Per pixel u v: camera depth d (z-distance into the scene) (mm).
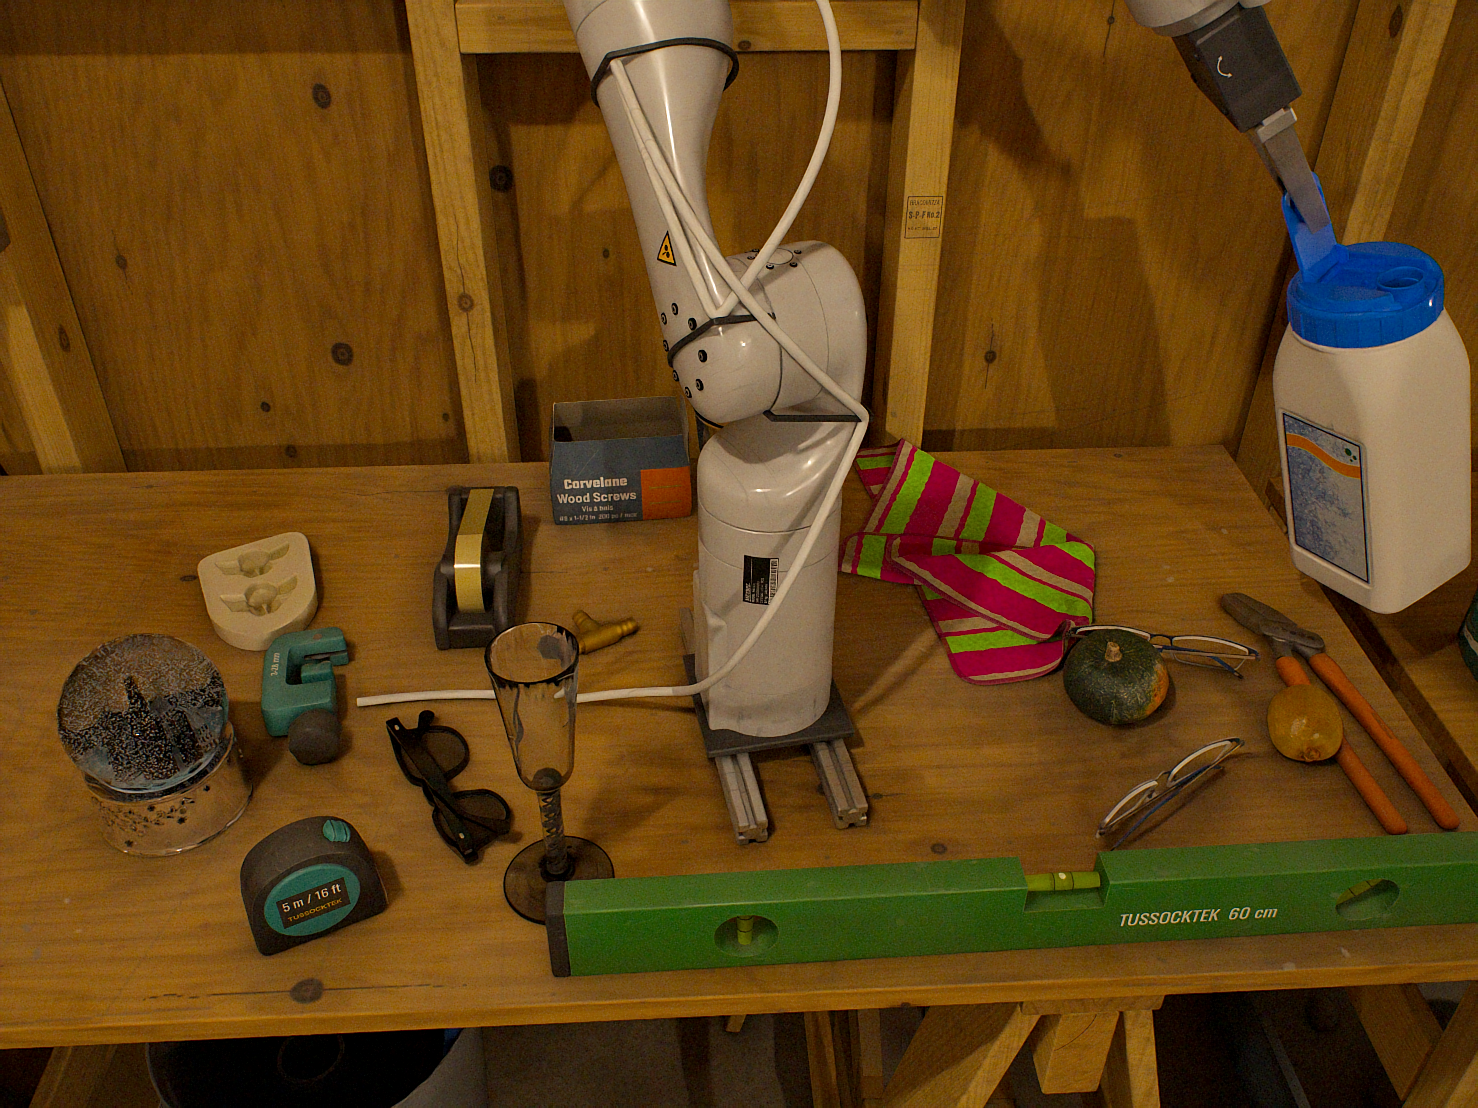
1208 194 1230
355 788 875
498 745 909
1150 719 935
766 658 839
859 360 735
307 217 1193
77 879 811
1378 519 896
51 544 1101
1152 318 1304
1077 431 1378
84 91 1116
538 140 1163
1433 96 1187
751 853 832
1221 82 756
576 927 729
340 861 751
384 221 1199
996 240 1245
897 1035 1371
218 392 1293
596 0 717
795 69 1140
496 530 1084
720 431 817
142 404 1296
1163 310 1300
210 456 1335
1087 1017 804
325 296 1239
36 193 1161
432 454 1349
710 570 822
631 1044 1562
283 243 1206
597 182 1189
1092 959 768
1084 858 830
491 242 1180
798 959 761
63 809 858
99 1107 1298
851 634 1011
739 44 1038
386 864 822
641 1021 1588
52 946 770
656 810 861
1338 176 1174
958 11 1033
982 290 1275
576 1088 1515
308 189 1178
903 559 1066
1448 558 938
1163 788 880
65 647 992
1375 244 871
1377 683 968
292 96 1129
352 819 853
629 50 705
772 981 754
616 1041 1565
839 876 744
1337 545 948
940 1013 931
